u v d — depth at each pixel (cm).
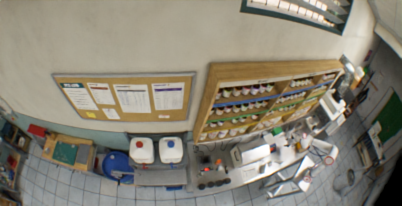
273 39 67.1
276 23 60.9
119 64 70.1
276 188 130.3
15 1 37.4
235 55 72.2
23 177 94.4
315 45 72.0
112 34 59.5
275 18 59.1
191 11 56.3
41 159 145.6
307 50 74.4
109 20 55.3
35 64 64.0
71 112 97.2
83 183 140.4
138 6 53.1
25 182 88.9
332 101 96.3
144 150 104.0
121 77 74.1
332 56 82.5
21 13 42.7
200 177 109.1
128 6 52.6
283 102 94.2
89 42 60.5
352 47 78.6
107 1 50.1
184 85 81.3
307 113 124.1
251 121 102.4
